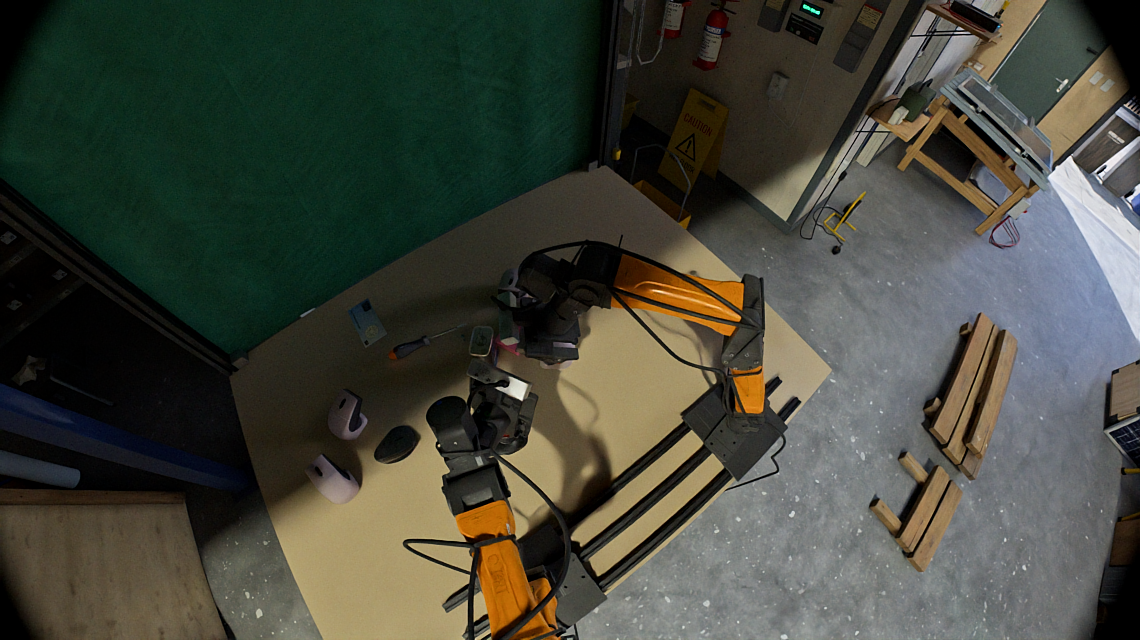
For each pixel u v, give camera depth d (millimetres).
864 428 1623
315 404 889
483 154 1040
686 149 2222
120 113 416
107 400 1517
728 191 2412
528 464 840
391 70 700
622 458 849
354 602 671
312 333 990
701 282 524
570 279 593
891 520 1353
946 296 2052
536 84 961
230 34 459
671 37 1935
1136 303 2145
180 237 627
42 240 404
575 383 937
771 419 865
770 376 949
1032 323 1966
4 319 1654
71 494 899
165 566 1089
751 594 1289
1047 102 2729
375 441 852
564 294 606
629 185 1289
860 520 1408
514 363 960
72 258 462
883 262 2169
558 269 592
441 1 647
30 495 765
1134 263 2469
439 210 1094
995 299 2062
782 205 2143
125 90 401
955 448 1438
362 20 585
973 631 1101
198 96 489
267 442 832
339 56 612
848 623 1195
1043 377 1744
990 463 1491
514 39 815
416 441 857
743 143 2121
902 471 1506
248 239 753
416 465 829
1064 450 1489
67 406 1535
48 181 387
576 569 700
